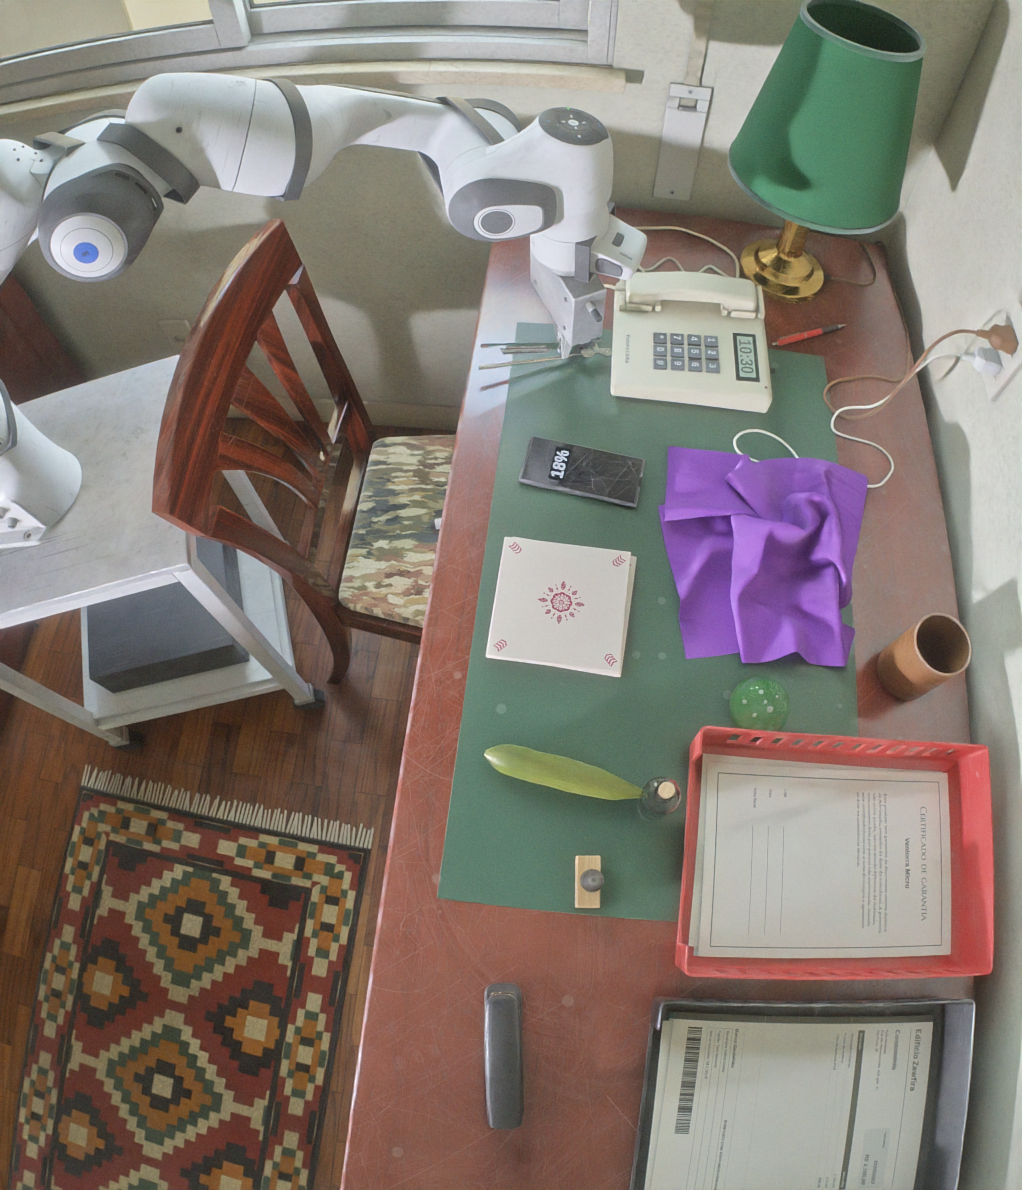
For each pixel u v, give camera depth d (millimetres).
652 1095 661
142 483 998
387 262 1409
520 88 1026
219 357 929
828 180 823
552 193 698
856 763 793
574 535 924
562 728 828
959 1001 625
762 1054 665
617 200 1207
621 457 958
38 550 961
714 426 986
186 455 857
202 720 1619
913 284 1080
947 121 918
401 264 1411
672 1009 697
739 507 907
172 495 818
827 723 817
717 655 855
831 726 816
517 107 1059
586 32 971
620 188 1182
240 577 1516
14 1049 1308
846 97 730
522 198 691
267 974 1386
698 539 915
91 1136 1230
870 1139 615
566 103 1042
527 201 693
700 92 980
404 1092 674
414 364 1697
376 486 1307
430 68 981
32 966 1388
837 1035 666
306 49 989
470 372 1034
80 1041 1317
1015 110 731
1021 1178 517
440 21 977
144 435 1032
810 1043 665
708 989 707
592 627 859
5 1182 1174
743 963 713
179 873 1472
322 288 1492
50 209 543
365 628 1275
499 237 735
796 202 864
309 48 987
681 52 929
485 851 776
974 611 868
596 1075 676
